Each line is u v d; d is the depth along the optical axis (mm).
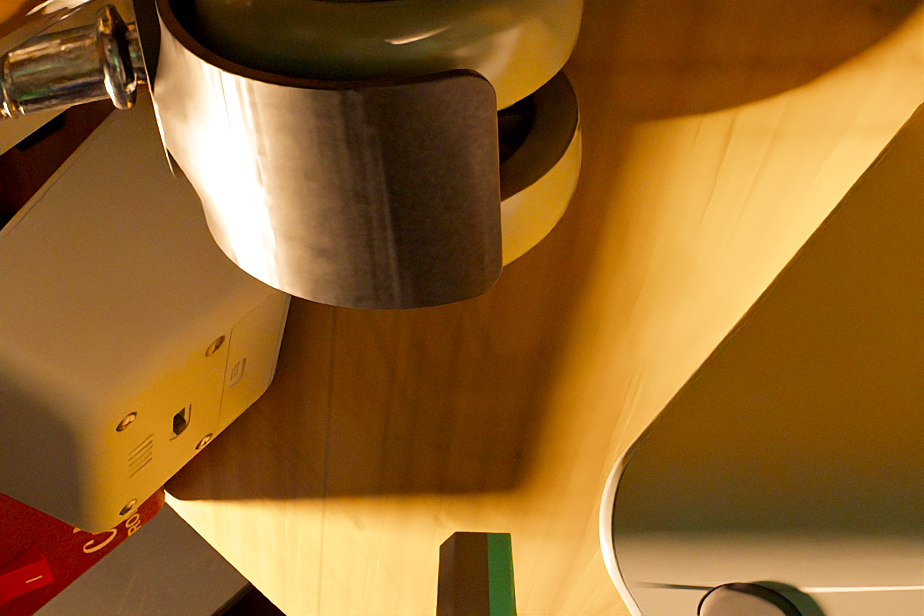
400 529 319
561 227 203
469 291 157
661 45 165
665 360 204
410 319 253
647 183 183
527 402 241
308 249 153
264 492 374
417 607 343
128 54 169
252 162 147
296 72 139
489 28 139
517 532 276
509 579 145
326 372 295
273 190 148
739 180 170
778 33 150
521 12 141
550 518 262
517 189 158
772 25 150
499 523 279
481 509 281
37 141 310
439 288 156
